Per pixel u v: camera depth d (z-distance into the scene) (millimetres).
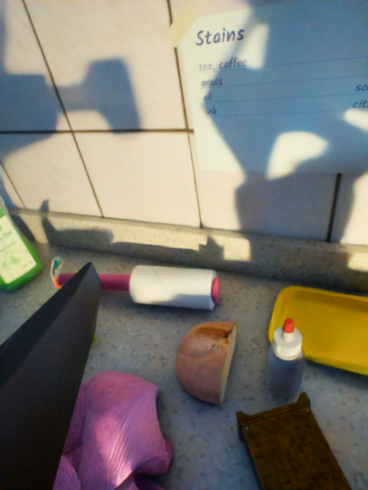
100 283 115
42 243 590
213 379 315
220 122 345
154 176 425
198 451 306
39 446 86
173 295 405
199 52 308
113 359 393
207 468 294
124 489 251
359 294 402
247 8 273
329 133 314
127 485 256
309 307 396
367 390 320
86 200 502
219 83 320
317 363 348
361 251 371
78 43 345
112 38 329
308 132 320
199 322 411
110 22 320
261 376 348
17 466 79
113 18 316
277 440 264
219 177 391
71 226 527
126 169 434
